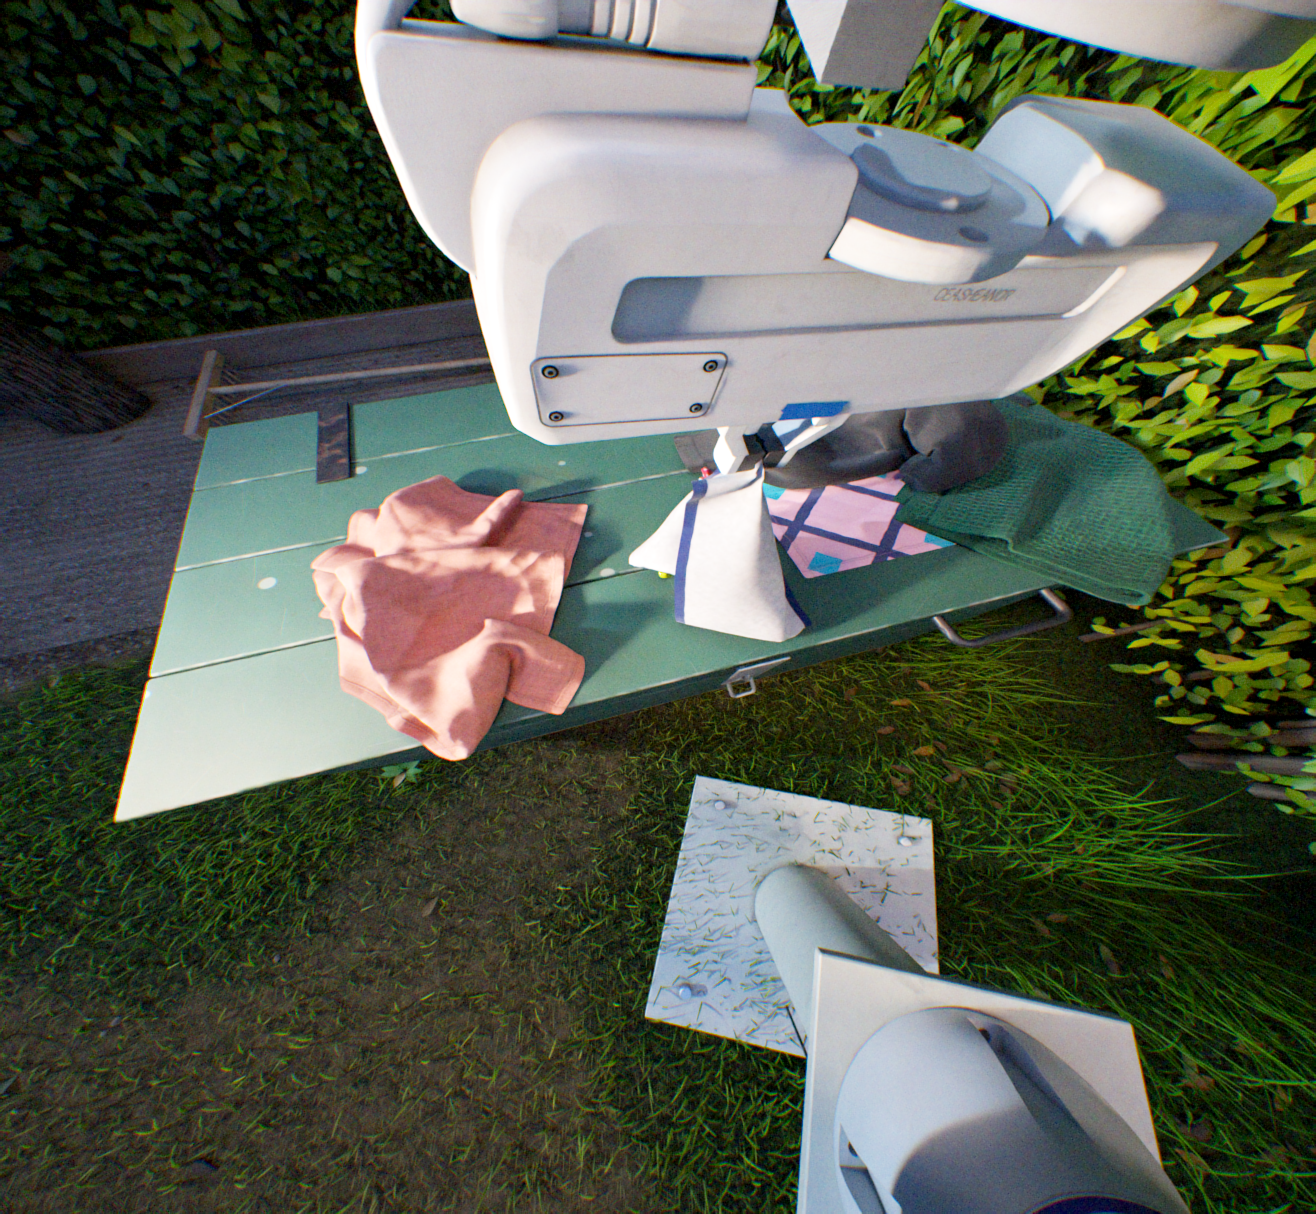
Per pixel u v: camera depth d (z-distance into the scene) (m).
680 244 0.073
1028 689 0.768
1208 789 0.714
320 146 1.140
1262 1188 0.495
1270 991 0.583
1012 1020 0.298
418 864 0.674
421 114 0.058
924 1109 0.244
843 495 0.362
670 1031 0.571
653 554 0.239
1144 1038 0.542
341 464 0.390
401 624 0.270
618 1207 0.494
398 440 0.409
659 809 0.703
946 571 0.321
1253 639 0.699
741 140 0.064
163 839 0.681
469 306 1.390
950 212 0.081
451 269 1.530
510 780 0.736
